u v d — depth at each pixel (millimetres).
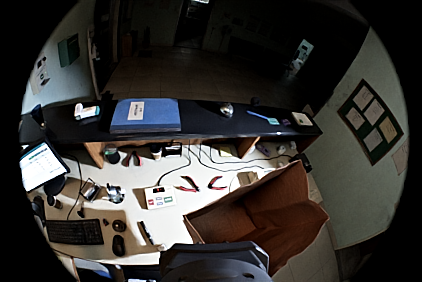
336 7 976
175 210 674
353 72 1196
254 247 121
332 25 2512
